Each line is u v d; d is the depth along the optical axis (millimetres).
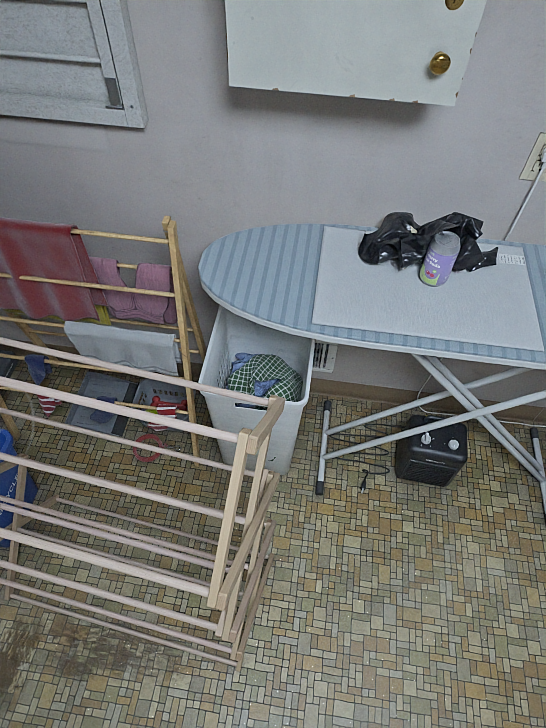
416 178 1248
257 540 1170
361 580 1662
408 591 1644
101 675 1495
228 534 677
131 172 1353
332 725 1435
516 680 1505
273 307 1146
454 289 1186
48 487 1828
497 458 1925
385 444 1951
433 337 1100
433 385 1930
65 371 2124
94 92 1183
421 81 902
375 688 1488
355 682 1496
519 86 1048
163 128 1238
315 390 2069
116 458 1899
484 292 1182
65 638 1550
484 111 1098
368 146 1200
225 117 1193
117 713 1442
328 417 1992
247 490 1834
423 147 1182
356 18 838
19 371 2120
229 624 956
